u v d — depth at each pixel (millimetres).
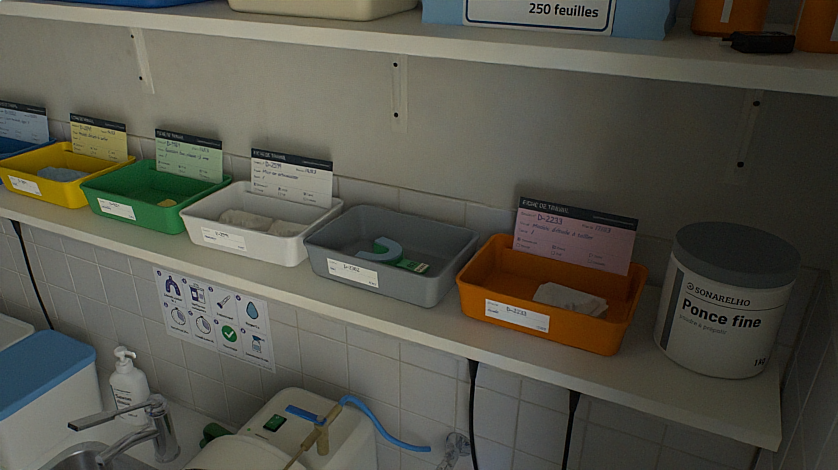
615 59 498
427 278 725
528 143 815
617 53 496
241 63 975
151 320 1378
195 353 1353
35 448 1308
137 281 1338
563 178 813
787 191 700
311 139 975
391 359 1087
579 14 565
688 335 641
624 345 695
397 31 587
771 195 709
